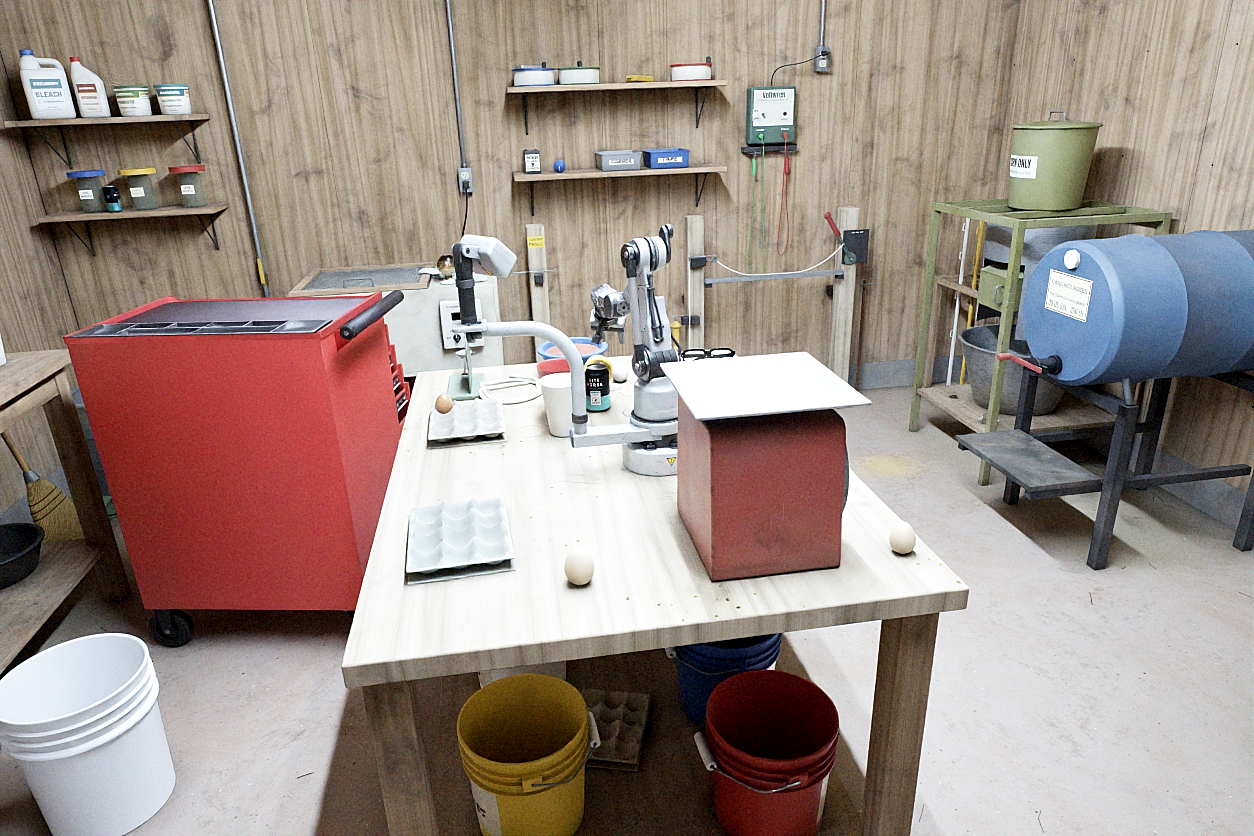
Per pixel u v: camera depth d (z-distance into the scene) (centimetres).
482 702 159.1
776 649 174.6
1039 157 305.1
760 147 379.9
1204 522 295.0
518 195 375.6
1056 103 361.0
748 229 398.4
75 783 172.1
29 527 254.9
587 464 159.5
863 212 404.5
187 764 201.2
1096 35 333.8
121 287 362.9
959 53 383.9
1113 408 253.2
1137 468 319.3
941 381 445.7
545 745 167.1
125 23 327.5
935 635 120.3
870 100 385.3
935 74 385.7
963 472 340.4
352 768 198.3
